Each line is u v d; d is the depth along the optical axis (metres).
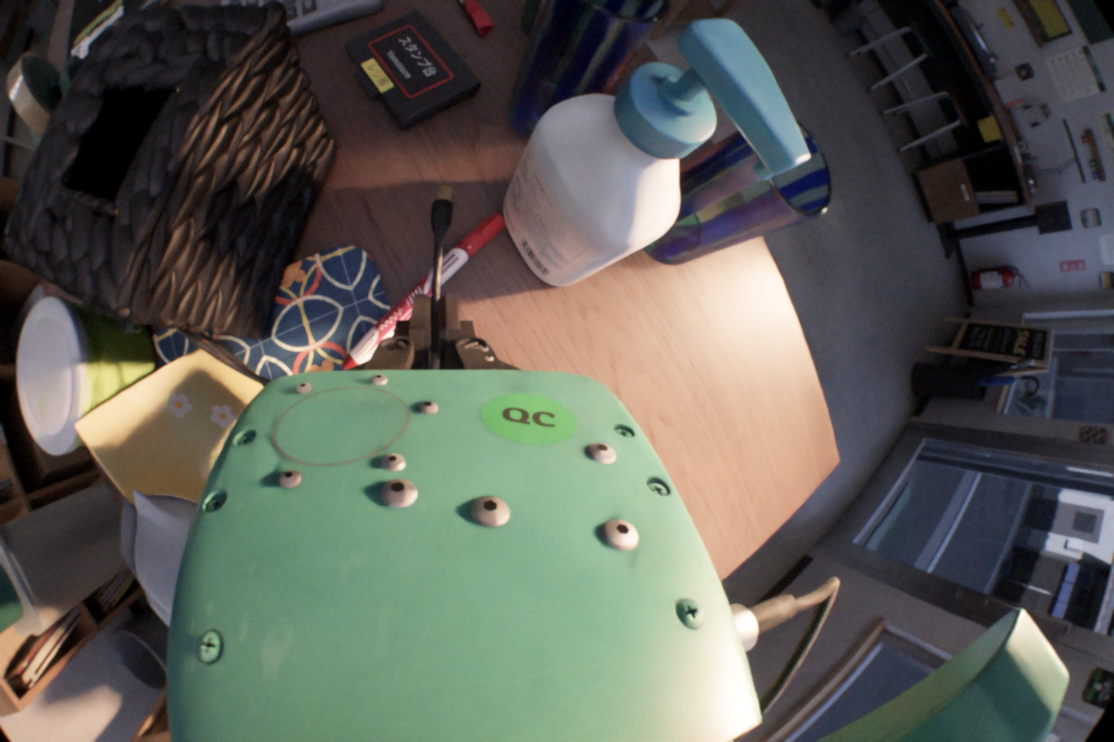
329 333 0.232
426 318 0.145
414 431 0.075
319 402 0.081
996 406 1.258
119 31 0.070
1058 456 0.753
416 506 0.058
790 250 1.457
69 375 0.116
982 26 0.841
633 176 0.140
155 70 0.081
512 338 0.264
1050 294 1.305
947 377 1.508
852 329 1.577
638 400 0.288
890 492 1.485
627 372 0.286
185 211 0.105
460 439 0.075
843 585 1.242
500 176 0.260
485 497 0.061
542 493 0.066
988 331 1.494
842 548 1.419
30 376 0.105
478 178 0.256
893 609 0.973
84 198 0.077
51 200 0.069
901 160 1.801
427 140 0.246
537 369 0.269
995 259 1.708
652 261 0.290
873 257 1.640
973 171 1.457
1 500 0.313
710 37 0.078
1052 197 1.024
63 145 0.068
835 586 0.074
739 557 0.320
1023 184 1.029
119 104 0.104
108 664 0.502
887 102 1.809
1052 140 0.828
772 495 0.327
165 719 0.385
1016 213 1.377
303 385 0.084
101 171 0.113
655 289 0.290
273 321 0.221
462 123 0.252
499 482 0.066
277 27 0.100
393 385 0.092
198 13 0.083
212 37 0.087
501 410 0.087
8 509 0.300
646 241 0.170
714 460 0.307
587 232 0.168
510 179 0.262
